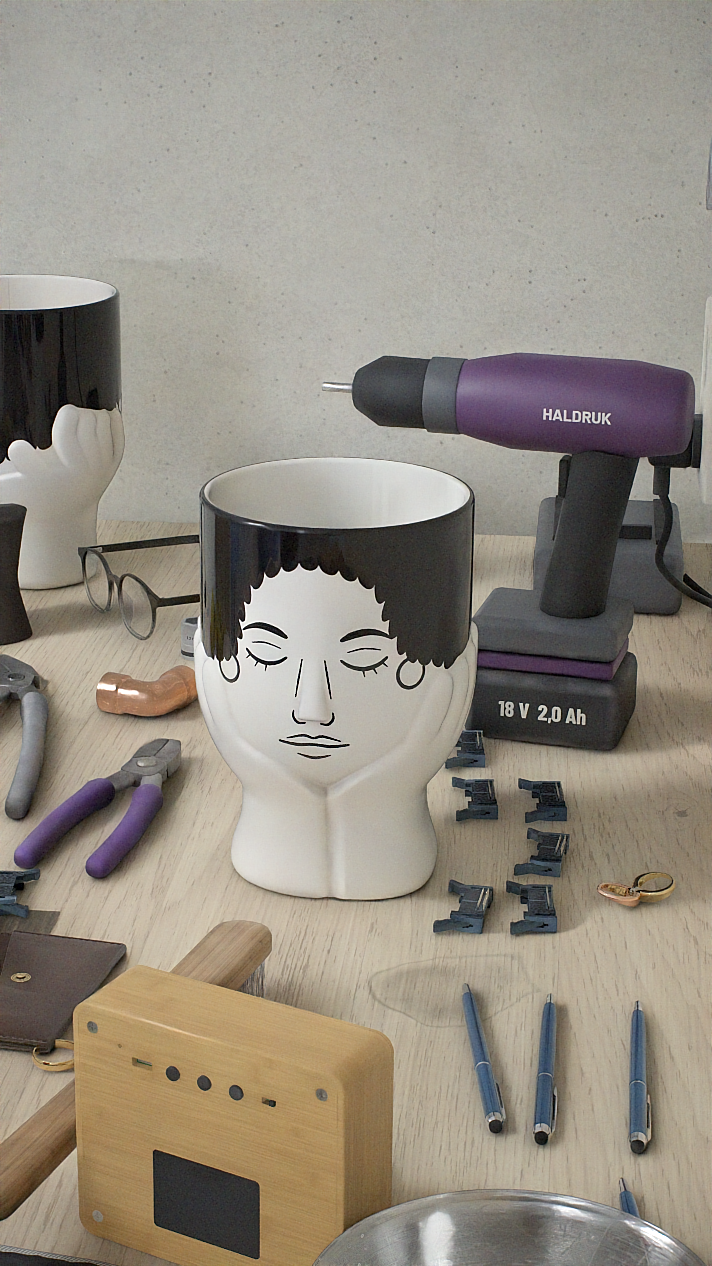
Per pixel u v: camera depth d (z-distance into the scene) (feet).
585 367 4.534
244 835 4.086
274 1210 2.916
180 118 6.077
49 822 4.232
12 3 6.027
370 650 3.810
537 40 5.926
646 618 5.490
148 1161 2.997
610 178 6.017
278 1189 2.903
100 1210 3.062
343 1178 2.849
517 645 4.673
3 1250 3.040
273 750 3.896
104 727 4.797
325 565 3.756
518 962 3.831
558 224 6.067
